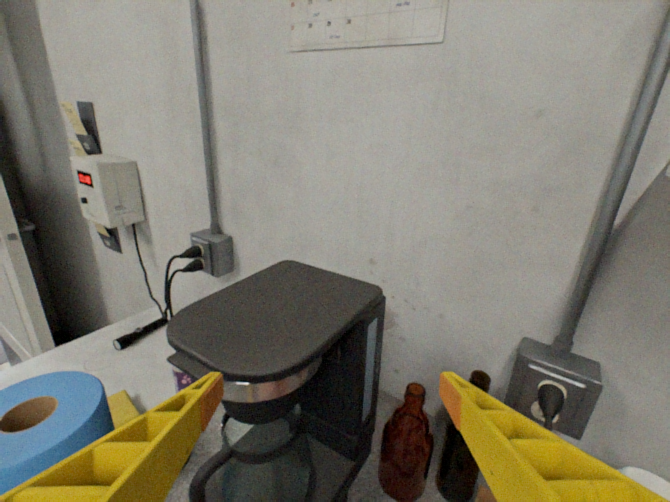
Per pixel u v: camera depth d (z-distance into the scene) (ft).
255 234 2.754
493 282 1.789
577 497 0.230
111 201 3.356
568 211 1.516
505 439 0.285
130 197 3.496
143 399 2.519
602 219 1.393
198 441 1.978
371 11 1.743
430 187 1.836
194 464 1.851
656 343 1.470
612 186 1.347
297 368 1.082
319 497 1.589
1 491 0.900
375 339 1.588
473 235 1.779
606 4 1.268
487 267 1.785
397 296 2.152
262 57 2.222
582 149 1.427
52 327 6.887
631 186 1.372
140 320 3.429
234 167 2.671
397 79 1.775
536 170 1.540
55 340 6.978
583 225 1.499
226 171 2.737
